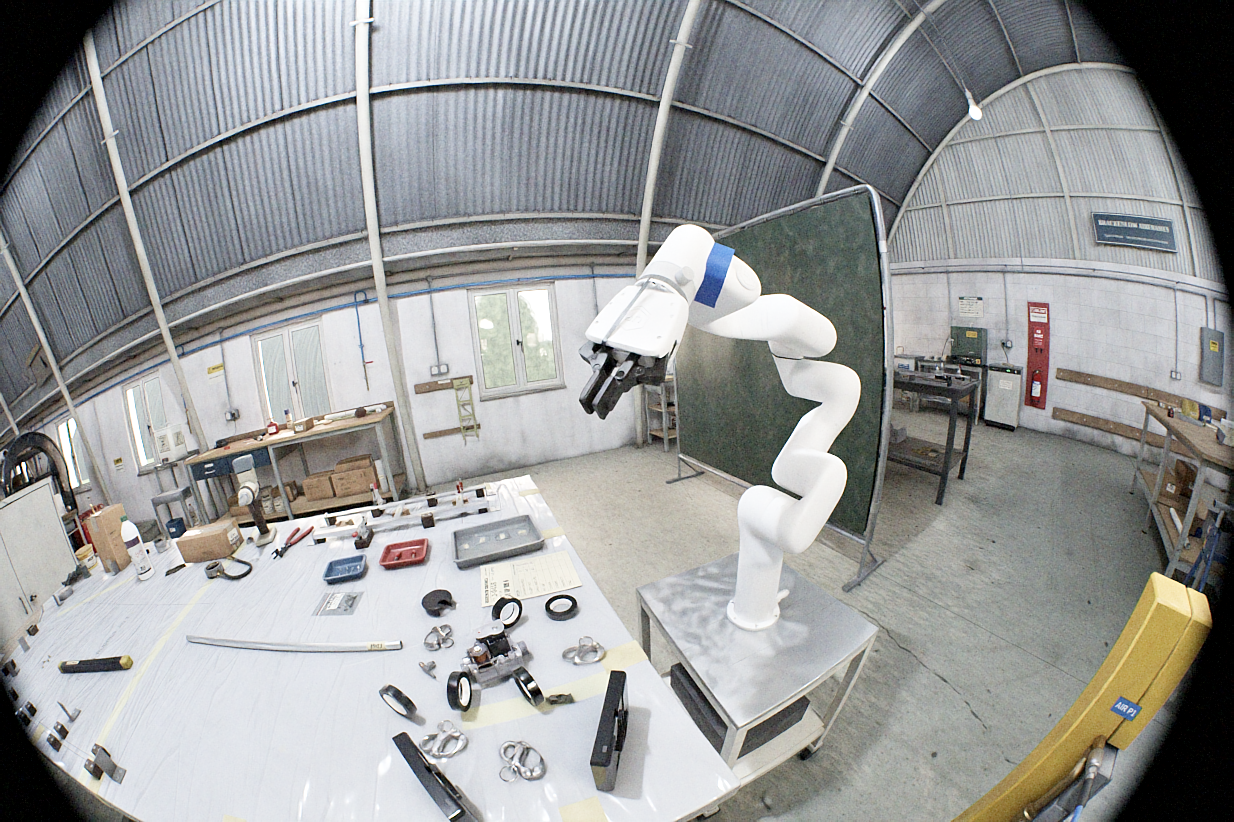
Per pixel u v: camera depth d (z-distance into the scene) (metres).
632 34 1.764
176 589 0.528
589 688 0.450
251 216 1.725
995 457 2.256
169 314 1.663
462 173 2.355
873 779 0.539
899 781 0.485
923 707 0.686
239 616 0.515
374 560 0.816
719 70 2.133
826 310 1.454
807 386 0.667
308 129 1.531
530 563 0.794
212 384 2.357
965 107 1.947
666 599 0.825
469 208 2.580
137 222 0.984
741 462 2.281
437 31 1.372
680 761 0.316
